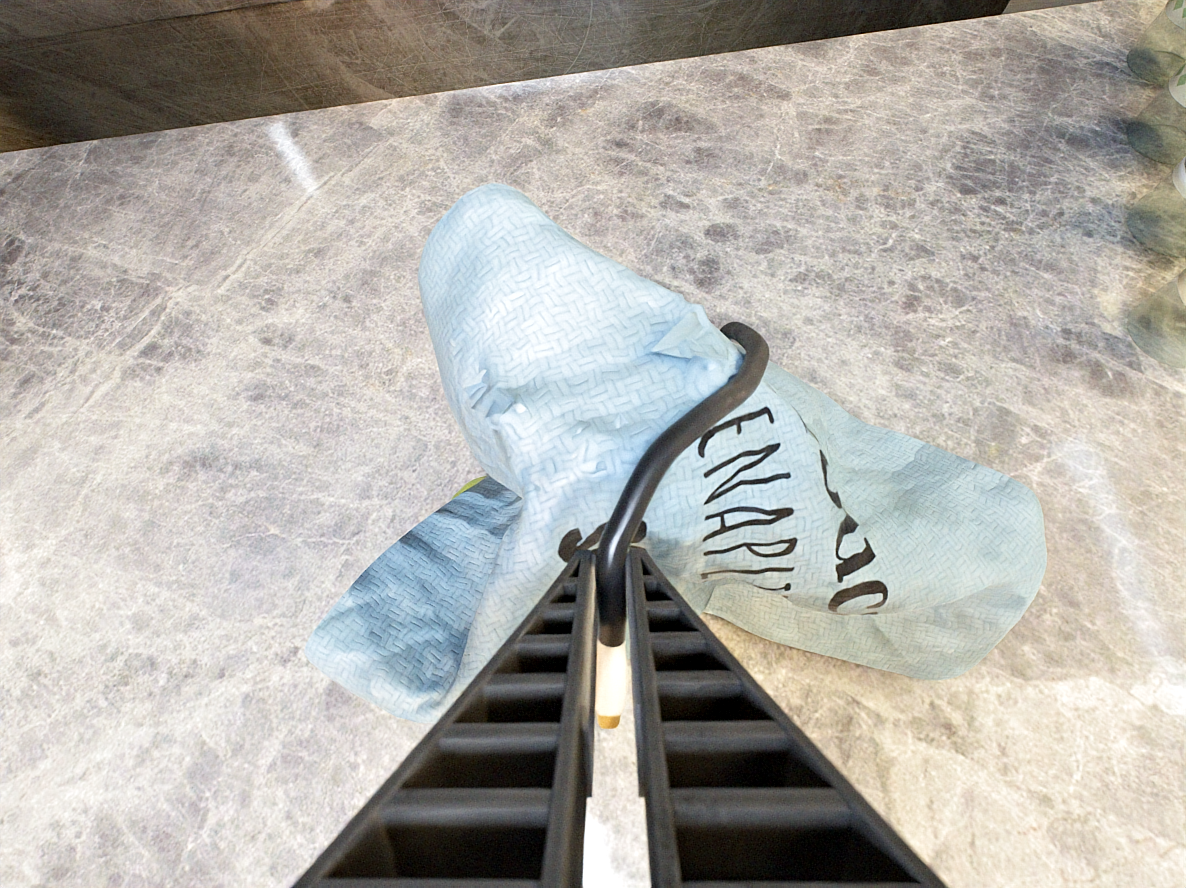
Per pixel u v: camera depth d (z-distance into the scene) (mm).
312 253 424
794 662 277
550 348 150
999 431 317
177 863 266
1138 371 324
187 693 298
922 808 248
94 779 284
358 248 422
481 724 75
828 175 409
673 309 152
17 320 423
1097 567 283
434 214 429
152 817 275
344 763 277
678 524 151
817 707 268
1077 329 339
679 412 139
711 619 289
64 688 305
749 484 157
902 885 52
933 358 340
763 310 365
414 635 197
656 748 69
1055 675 265
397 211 434
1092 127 405
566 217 415
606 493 141
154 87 578
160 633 313
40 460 368
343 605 199
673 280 382
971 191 391
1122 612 273
